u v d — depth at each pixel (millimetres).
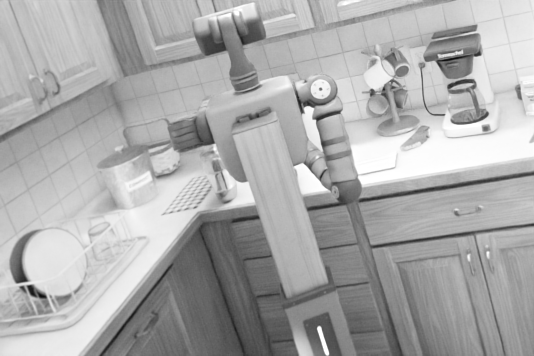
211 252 2003
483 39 2256
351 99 2410
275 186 1377
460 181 1737
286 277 1413
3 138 1642
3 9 1720
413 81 2345
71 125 2308
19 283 1482
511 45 2242
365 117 2418
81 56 2003
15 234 1945
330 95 1523
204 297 1918
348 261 1891
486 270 1812
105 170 2091
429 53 1928
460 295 1853
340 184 1484
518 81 2270
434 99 2347
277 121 1359
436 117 2213
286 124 1458
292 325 1418
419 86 2346
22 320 1539
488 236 1784
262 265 1953
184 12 2108
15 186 1988
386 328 1950
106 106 2536
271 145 1362
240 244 1949
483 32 2250
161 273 1664
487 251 1775
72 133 2303
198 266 1925
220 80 2496
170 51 2153
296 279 1419
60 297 1574
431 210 1797
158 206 2077
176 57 2154
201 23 1480
